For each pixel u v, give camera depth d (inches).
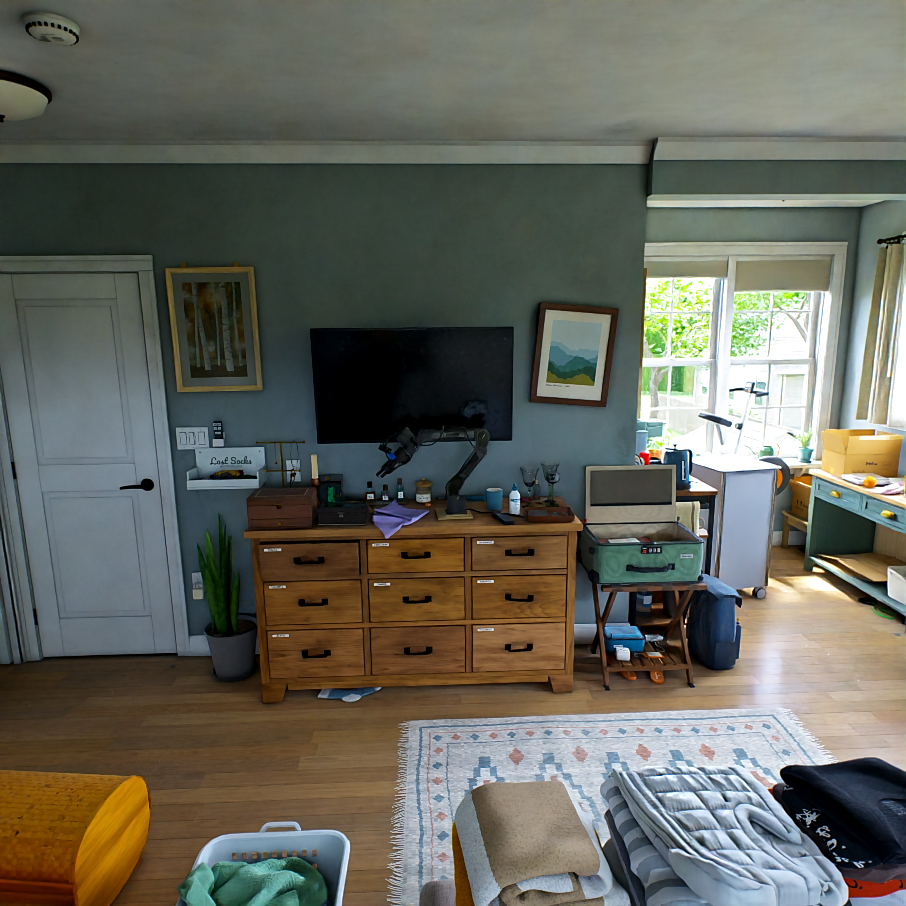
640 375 161.07
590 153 118.70
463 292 123.51
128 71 84.22
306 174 118.18
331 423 120.46
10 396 123.57
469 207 120.56
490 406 120.97
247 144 114.81
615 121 106.17
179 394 124.84
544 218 121.54
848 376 189.52
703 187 119.10
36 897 69.69
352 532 110.55
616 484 127.14
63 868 69.50
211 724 111.03
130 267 119.46
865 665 128.34
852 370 187.67
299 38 75.35
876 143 117.17
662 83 90.12
